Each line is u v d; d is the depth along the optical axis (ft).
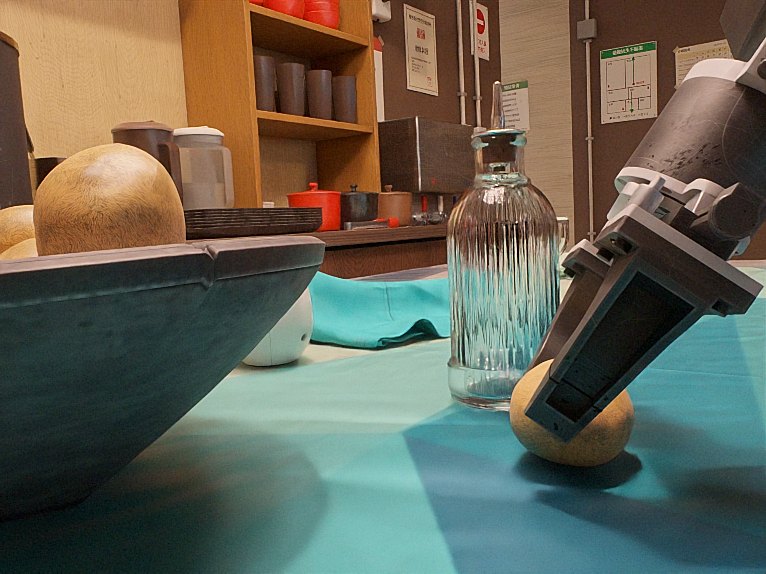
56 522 0.799
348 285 2.132
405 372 1.500
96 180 0.603
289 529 0.749
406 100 8.351
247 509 0.808
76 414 0.642
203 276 0.616
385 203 5.957
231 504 0.825
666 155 0.843
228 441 1.073
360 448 1.007
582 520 0.735
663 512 0.744
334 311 2.068
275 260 0.704
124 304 0.571
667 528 0.706
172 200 0.647
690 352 1.558
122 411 0.681
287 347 1.599
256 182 5.249
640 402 1.174
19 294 0.512
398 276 4.167
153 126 4.605
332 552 0.691
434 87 8.850
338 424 1.134
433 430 1.076
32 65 4.576
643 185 0.759
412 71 8.423
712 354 1.525
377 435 1.065
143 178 0.621
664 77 12.352
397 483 0.865
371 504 0.804
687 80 0.887
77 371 0.594
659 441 0.972
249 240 0.679
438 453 0.969
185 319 0.629
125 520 0.795
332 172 6.822
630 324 0.771
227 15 5.225
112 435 0.711
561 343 1.029
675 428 1.026
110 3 5.035
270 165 6.399
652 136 0.881
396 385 1.385
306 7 6.204
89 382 0.613
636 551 0.662
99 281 0.543
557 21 13.335
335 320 2.045
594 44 12.985
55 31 4.701
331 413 1.203
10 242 0.785
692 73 0.887
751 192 0.620
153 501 0.847
